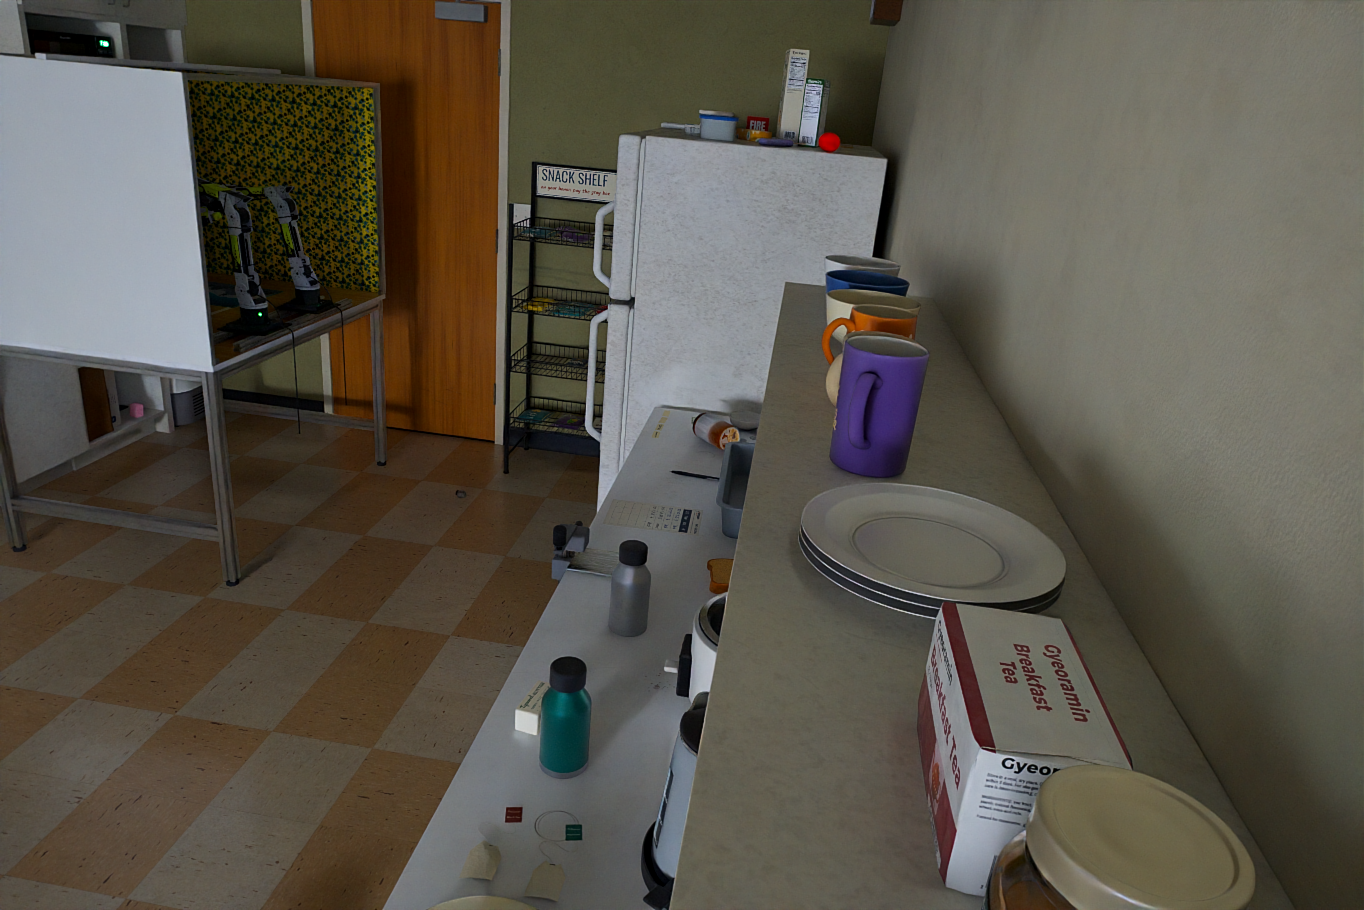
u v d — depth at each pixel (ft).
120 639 9.928
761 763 1.570
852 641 1.954
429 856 3.771
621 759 4.414
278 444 15.290
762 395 9.353
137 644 9.872
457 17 13.619
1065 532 2.576
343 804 7.994
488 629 10.713
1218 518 1.767
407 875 3.673
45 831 7.449
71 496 12.925
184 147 9.210
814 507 2.318
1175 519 1.950
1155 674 1.936
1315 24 1.651
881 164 8.424
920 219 6.830
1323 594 1.410
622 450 9.819
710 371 9.342
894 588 2.013
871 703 1.756
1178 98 2.235
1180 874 0.918
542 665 5.069
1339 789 1.314
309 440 15.564
